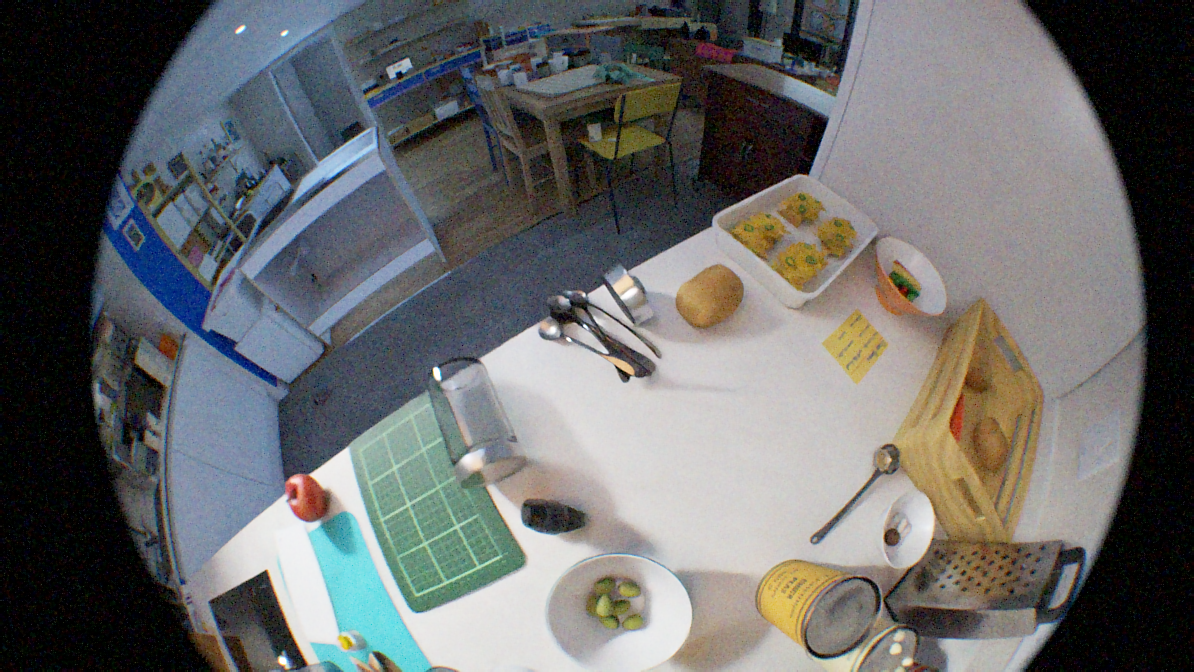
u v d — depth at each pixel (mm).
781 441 302
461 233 1857
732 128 1357
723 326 377
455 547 256
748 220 465
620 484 293
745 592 226
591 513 279
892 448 267
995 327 254
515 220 1871
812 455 290
